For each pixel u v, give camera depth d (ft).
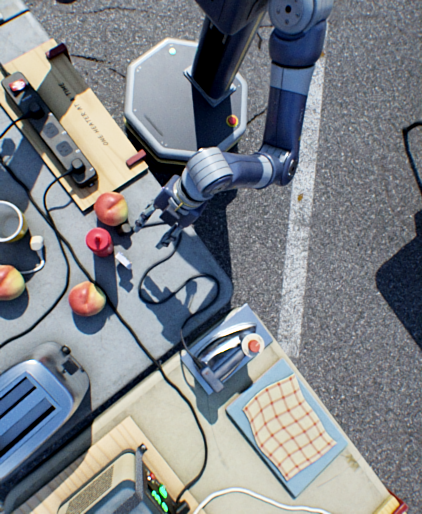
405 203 6.847
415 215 6.870
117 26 6.032
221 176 2.239
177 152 5.210
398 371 6.566
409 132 6.978
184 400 3.432
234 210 6.191
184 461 3.392
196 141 5.270
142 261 3.450
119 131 3.448
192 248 3.551
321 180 6.546
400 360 6.590
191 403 3.442
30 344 3.211
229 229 6.149
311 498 3.600
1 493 5.214
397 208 6.806
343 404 6.316
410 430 6.527
